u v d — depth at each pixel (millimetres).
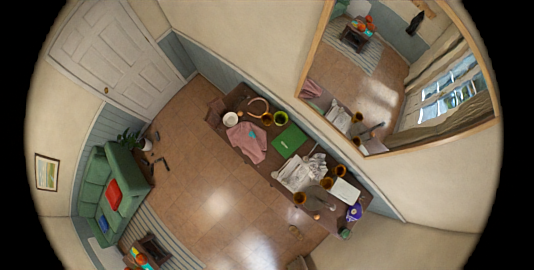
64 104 426
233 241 1518
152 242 1337
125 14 576
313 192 886
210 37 832
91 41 433
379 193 754
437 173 268
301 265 1231
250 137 970
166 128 1865
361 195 880
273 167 951
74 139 696
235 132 992
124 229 1337
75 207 758
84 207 851
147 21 844
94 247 709
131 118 1496
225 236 1534
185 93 1986
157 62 1343
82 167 911
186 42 1250
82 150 858
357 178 909
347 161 821
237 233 1546
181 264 1385
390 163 510
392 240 660
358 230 1133
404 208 608
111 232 1064
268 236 1535
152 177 1701
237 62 900
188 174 1718
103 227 1011
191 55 1554
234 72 1069
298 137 982
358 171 795
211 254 1462
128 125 1507
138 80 1270
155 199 1628
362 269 668
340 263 931
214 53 993
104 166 1131
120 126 1379
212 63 1256
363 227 1104
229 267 1415
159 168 1733
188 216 1588
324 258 1173
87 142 921
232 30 615
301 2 283
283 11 350
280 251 1479
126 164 1351
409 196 502
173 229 1533
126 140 1309
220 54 972
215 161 1755
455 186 180
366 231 1021
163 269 1325
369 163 663
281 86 772
